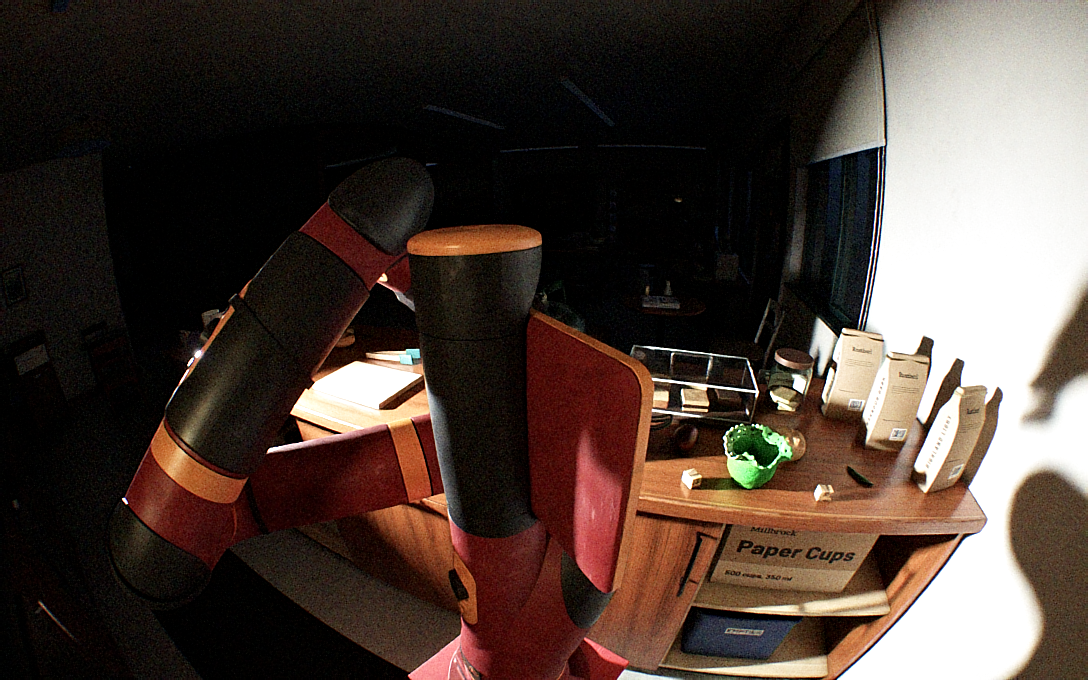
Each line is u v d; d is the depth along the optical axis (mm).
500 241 201
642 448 173
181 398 210
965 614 367
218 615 1055
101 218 2548
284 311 246
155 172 3913
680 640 1038
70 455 1706
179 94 2059
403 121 5434
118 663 536
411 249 212
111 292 2859
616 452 177
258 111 3322
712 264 4662
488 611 307
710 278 4259
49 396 1921
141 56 1212
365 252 287
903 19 604
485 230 212
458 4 1919
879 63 845
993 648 237
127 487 1609
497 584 293
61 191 1937
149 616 905
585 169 10816
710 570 896
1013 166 363
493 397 232
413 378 1137
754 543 783
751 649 894
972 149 500
